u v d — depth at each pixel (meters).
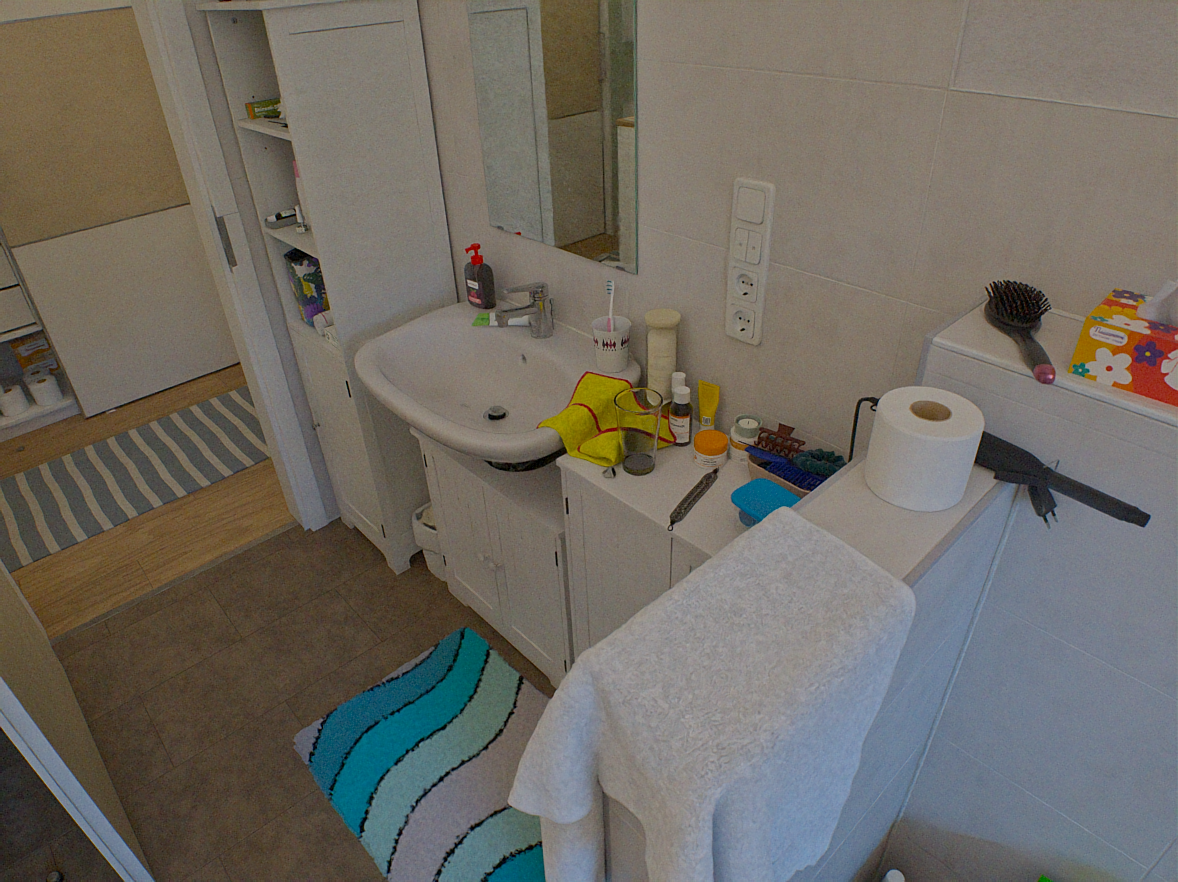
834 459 1.291
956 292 1.055
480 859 1.581
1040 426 0.857
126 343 3.258
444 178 1.929
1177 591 0.809
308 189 1.702
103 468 2.927
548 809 0.747
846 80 1.048
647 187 1.418
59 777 1.308
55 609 2.282
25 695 1.293
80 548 2.527
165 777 1.786
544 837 0.871
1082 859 1.049
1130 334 0.769
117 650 2.134
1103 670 0.914
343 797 1.716
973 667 1.067
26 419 3.164
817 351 1.279
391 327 2.005
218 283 2.148
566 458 1.469
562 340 1.726
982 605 1.010
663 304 1.515
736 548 0.766
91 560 2.472
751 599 0.710
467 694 1.945
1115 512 0.776
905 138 1.020
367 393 2.028
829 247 1.180
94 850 1.631
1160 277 0.857
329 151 1.705
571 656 1.834
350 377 1.973
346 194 1.774
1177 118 0.783
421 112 1.816
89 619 2.242
